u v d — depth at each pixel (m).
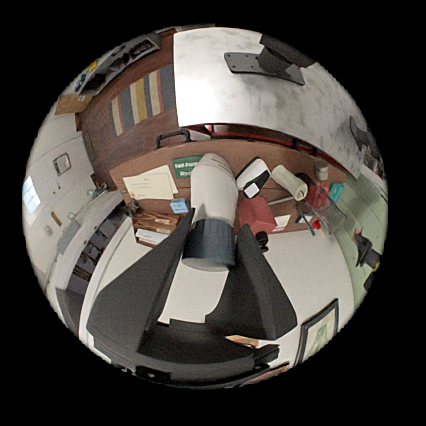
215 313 0.051
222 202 0.085
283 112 0.097
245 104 0.113
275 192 0.272
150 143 0.882
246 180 0.214
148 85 0.358
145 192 0.338
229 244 0.057
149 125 0.729
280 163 0.207
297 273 0.231
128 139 0.820
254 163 0.204
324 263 0.185
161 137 0.300
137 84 0.302
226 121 0.147
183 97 0.114
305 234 0.361
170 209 0.391
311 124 0.081
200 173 0.115
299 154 0.169
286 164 0.203
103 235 1.487
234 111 0.129
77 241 0.418
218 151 0.223
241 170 0.244
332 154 0.092
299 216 0.313
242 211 0.287
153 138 0.842
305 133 0.106
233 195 0.117
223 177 0.121
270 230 0.209
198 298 0.249
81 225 0.597
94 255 1.088
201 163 0.140
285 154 0.186
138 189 0.332
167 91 0.461
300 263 0.258
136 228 0.417
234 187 0.130
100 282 0.212
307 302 0.106
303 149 0.462
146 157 0.247
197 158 0.224
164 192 0.328
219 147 0.215
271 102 0.091
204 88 0.098
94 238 1.203
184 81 0.084
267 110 0.108
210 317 0.054
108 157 0.973
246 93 0.093
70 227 0.397
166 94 0.487
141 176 0.291
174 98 0.530
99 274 0.240
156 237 0.391
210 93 0.106
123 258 0.368
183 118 0.150
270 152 0.196
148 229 0.383
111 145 0.841
